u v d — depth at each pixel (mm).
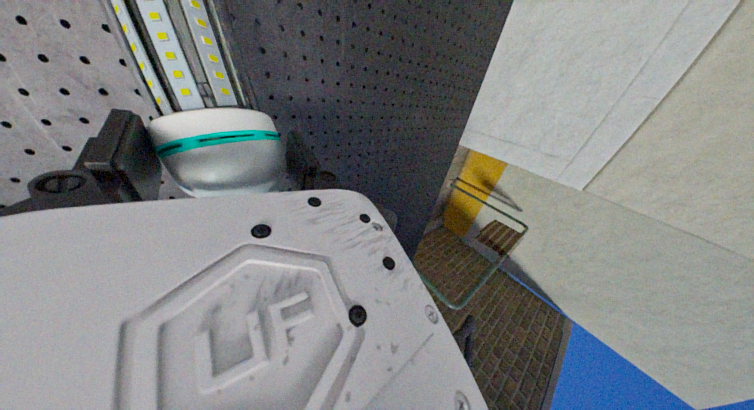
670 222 570
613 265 1667
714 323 1251
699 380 1358
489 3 361
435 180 647
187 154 75
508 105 852
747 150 429
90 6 123
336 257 50
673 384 1495
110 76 148
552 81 710
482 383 1495
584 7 589
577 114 682
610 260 1676
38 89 126
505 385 1500
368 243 59
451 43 360
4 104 118
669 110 517
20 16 106
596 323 1880
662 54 498
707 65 445
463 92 470
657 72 515
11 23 104
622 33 545
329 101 280
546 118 758
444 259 2612
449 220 3112
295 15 203
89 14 125
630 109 578
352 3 229
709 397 1321
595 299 1840
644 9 498
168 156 75
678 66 483
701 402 1363
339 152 342
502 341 1794
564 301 2076
